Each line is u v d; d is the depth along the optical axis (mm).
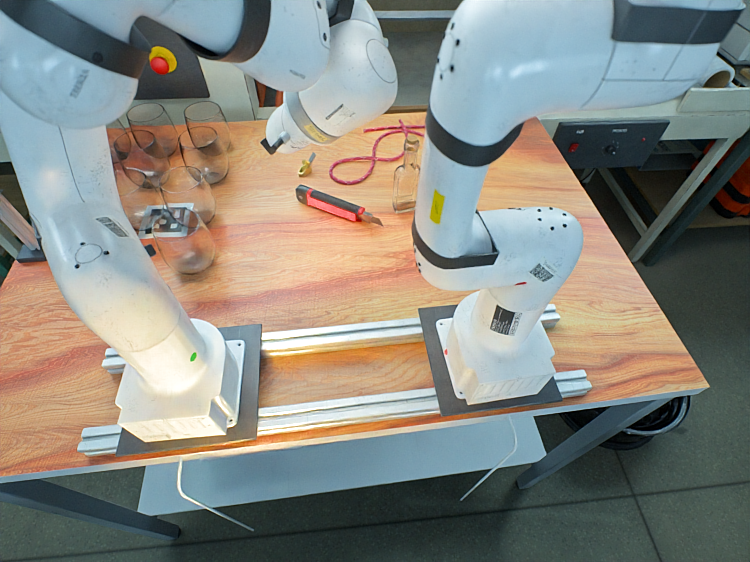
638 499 1327
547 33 225
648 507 1314
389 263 772
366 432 586
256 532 1245
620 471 1378
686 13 221
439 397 579
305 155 964
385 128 1031
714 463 1400
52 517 1252
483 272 390
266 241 797
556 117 1250
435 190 316
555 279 418
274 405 603
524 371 526
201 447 564
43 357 638
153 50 950
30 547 1203
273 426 555
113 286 354
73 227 375
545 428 1460
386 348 664
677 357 668
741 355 1657
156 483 1113
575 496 1328
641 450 1421
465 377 551
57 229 377
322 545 1230
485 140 267
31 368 627
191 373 498
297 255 778
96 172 406
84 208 393
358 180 903
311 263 767
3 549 1198
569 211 872
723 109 1294
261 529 1250
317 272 754
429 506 1301
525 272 399
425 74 1364
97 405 595
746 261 1968
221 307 703
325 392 617
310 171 924
